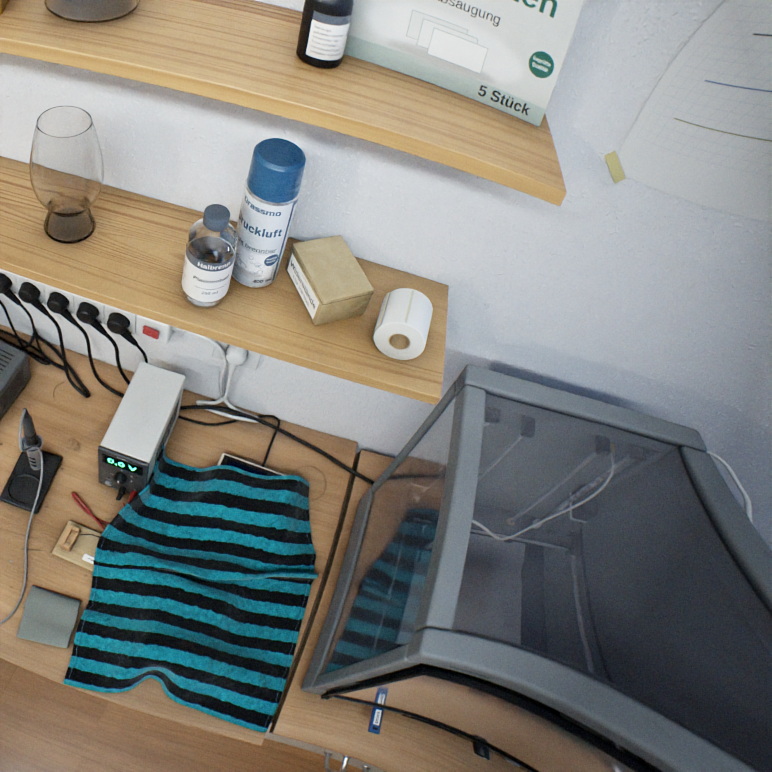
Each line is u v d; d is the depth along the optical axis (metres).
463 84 0.552
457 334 0.887
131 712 1.342
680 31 0.468
